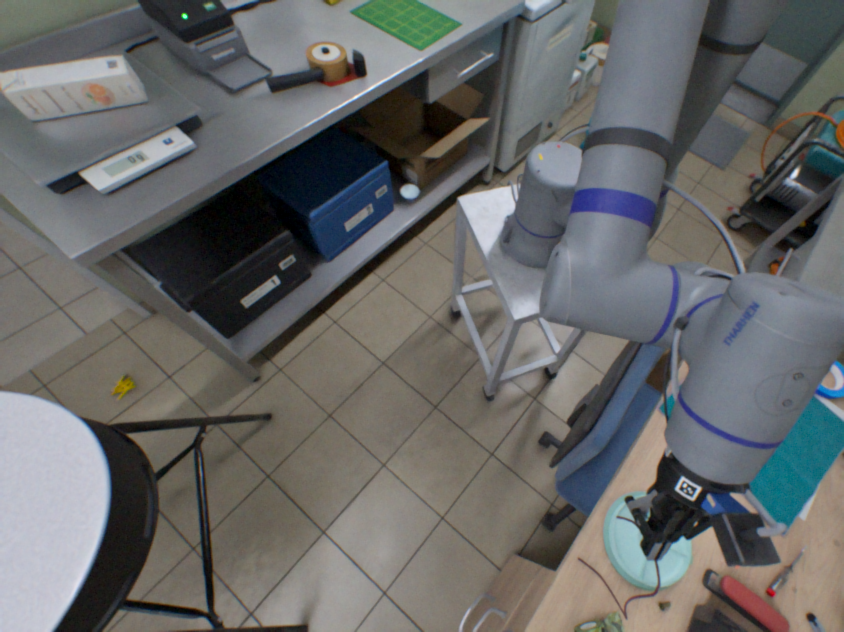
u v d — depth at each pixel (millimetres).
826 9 2454
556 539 1475
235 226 1360
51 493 624
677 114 438
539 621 735
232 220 1370
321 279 1634
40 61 1010
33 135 862
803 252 1398
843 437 963
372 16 1291
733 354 347
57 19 1003
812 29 2546
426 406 1648
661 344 473
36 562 585
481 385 1713
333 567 1363
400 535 1428
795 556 833
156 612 969
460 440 1601
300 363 1671
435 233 2050
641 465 884
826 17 2475
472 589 1377
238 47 1097
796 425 963
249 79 1077
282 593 1316
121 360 1599
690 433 391
